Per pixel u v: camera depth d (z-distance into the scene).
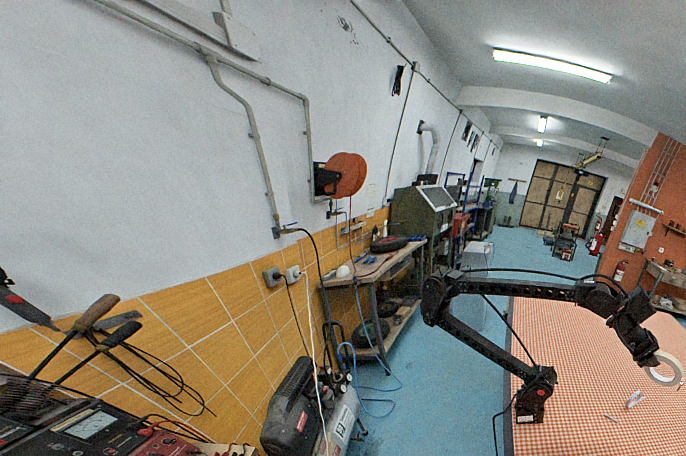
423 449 1.166
